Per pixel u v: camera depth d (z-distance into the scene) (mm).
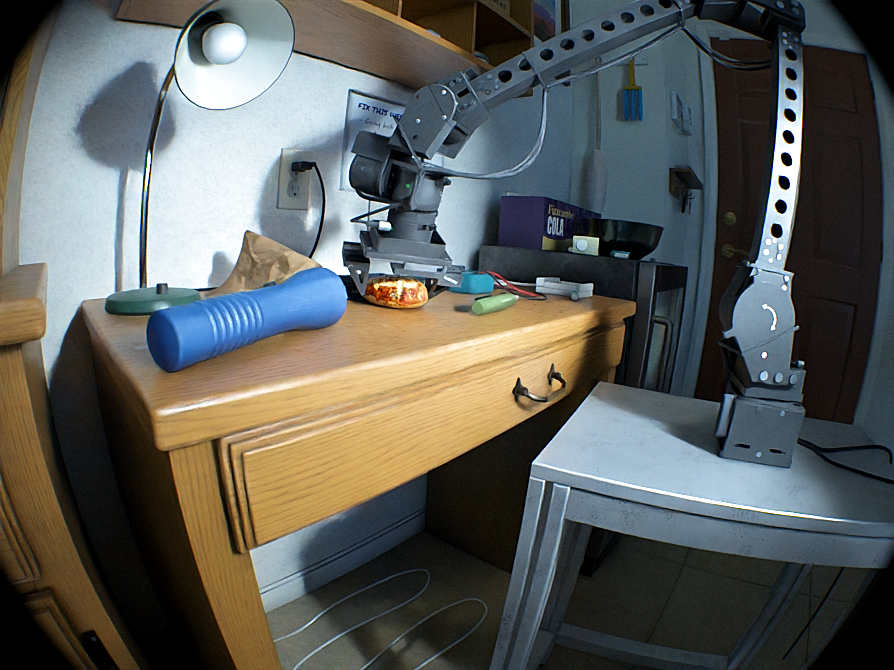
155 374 248
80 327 508
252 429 263
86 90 429
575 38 404
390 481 360
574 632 703
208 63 385
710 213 1725
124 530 579
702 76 1610
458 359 400
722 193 1684
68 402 499
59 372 484
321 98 770
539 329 514
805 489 307
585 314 627
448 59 741
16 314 156
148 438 267
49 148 410
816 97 1275
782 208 380
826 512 262
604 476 369
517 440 1020
